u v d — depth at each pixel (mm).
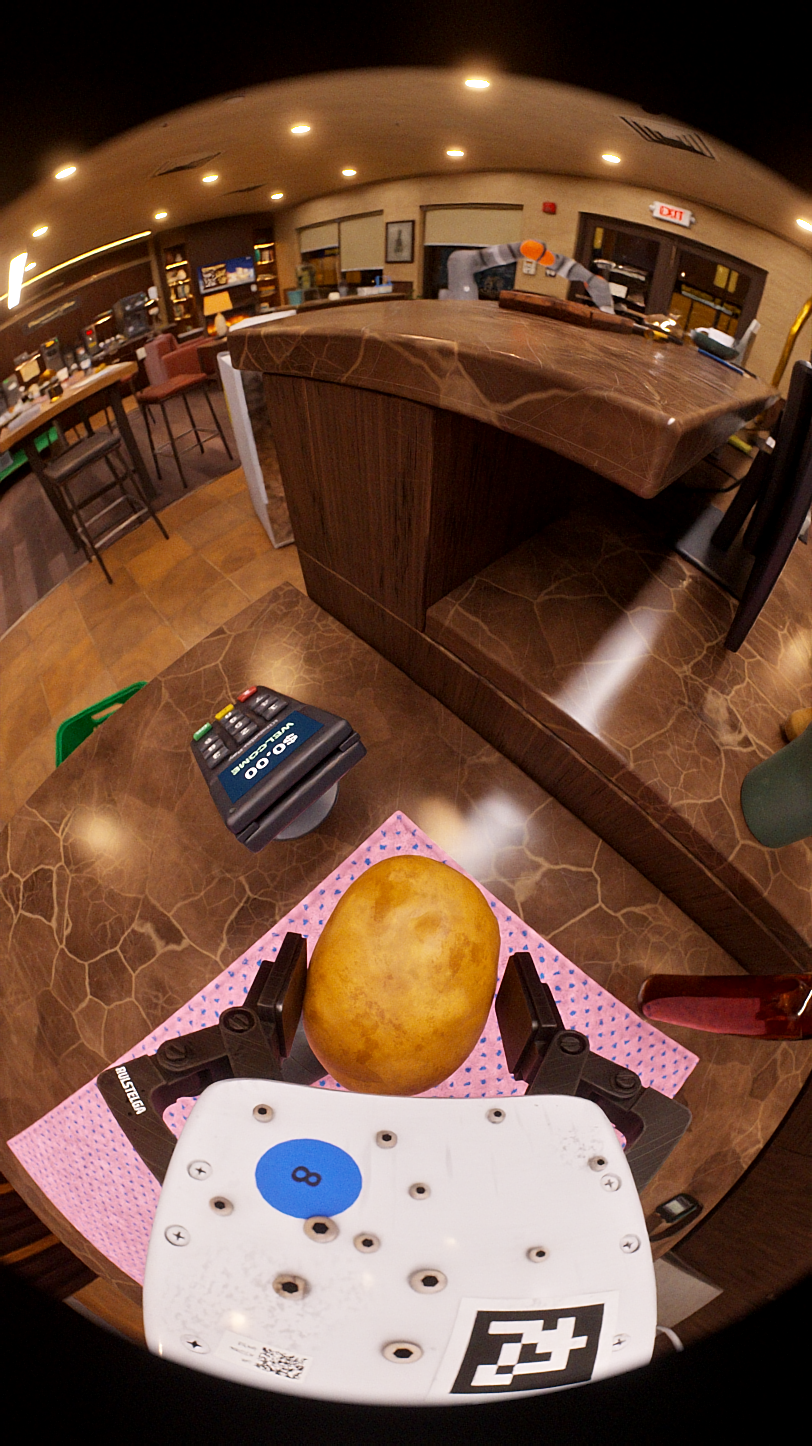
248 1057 81
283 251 3113
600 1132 58
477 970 131
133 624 1485
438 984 123
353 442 229
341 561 351
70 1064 211
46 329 1959
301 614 441
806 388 118
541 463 284
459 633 305
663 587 343
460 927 133
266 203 1898
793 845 228
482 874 322
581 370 119
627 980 278
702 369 237
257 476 1320
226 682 399
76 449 1173
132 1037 239
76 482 2294
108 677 1361
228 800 199
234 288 3406
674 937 292
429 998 120
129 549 1738
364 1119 63
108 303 2361
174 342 2575
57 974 253
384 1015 116
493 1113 65
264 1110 59
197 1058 80
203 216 1719
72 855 309
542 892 315
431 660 358
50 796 334
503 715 333
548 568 342
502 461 247
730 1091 212
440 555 278
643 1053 243
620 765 263
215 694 393
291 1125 58
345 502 284
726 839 233
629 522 392
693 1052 240
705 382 180
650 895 311
